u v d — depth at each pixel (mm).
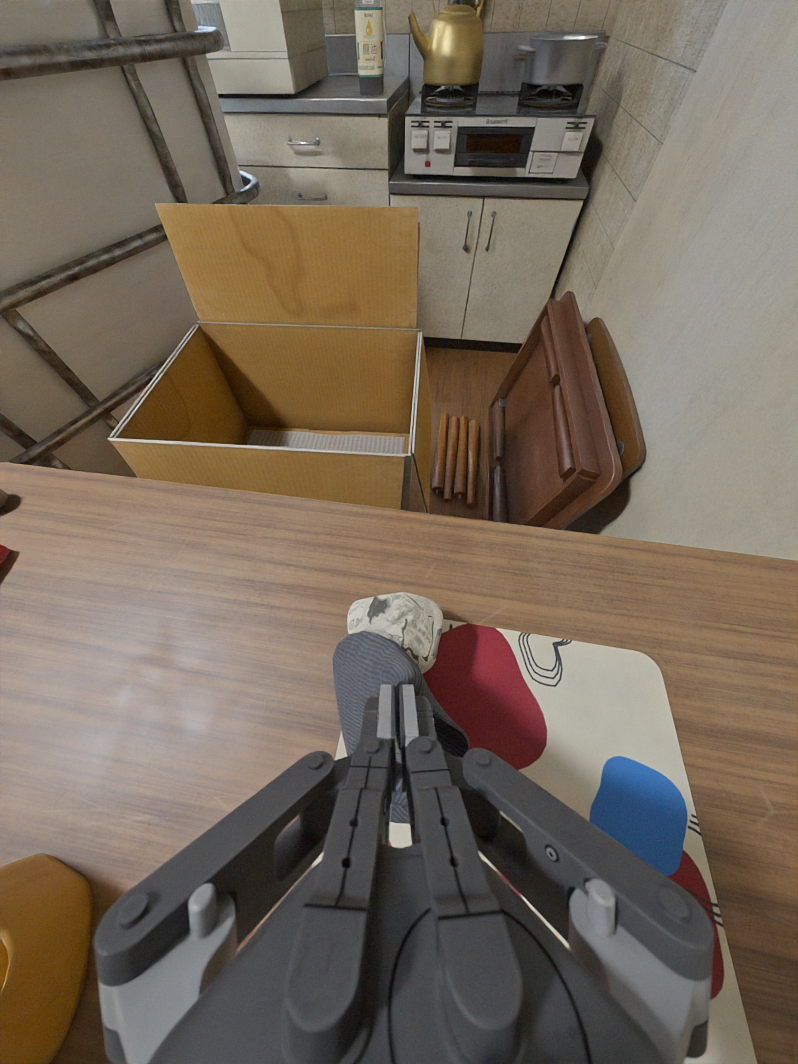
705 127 648
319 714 243
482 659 259
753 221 514
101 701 250
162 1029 58
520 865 93
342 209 460
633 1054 50
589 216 1174
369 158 1176
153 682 257
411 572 302
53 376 648
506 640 267
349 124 1117
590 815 210
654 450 672
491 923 59
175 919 69
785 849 203
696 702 244
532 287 1425
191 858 78
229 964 62
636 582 294
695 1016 62
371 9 950
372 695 180
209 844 82
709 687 250
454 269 1414
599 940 68
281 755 231
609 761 224
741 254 528
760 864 199
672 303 676
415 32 1027
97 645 272
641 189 852
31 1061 153
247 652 267
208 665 262
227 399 702
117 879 199
